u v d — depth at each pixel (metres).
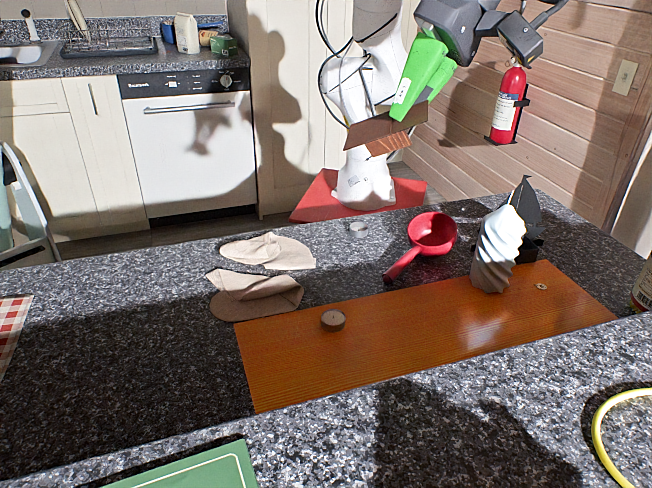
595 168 1.917
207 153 2.460
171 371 0.663
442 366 0.423
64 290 0.803
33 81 2.041
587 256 0.923
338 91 1.163
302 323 0.747
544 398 0.396
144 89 2.198
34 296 0.789
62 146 2.216
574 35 1.916
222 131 2.424
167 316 0.756
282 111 2.455
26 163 2.212
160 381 0.648
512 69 2.139
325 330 0.735
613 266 0.897
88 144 2.248
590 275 0.871
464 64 0.546
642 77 1.654
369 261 0.893
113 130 2.258
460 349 0.708
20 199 1.892
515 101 2.168
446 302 0.796
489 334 0.735
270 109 2.422
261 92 2.361
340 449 0.353
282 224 2.738
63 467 0.337
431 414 0.380
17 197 1.912
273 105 2.423
